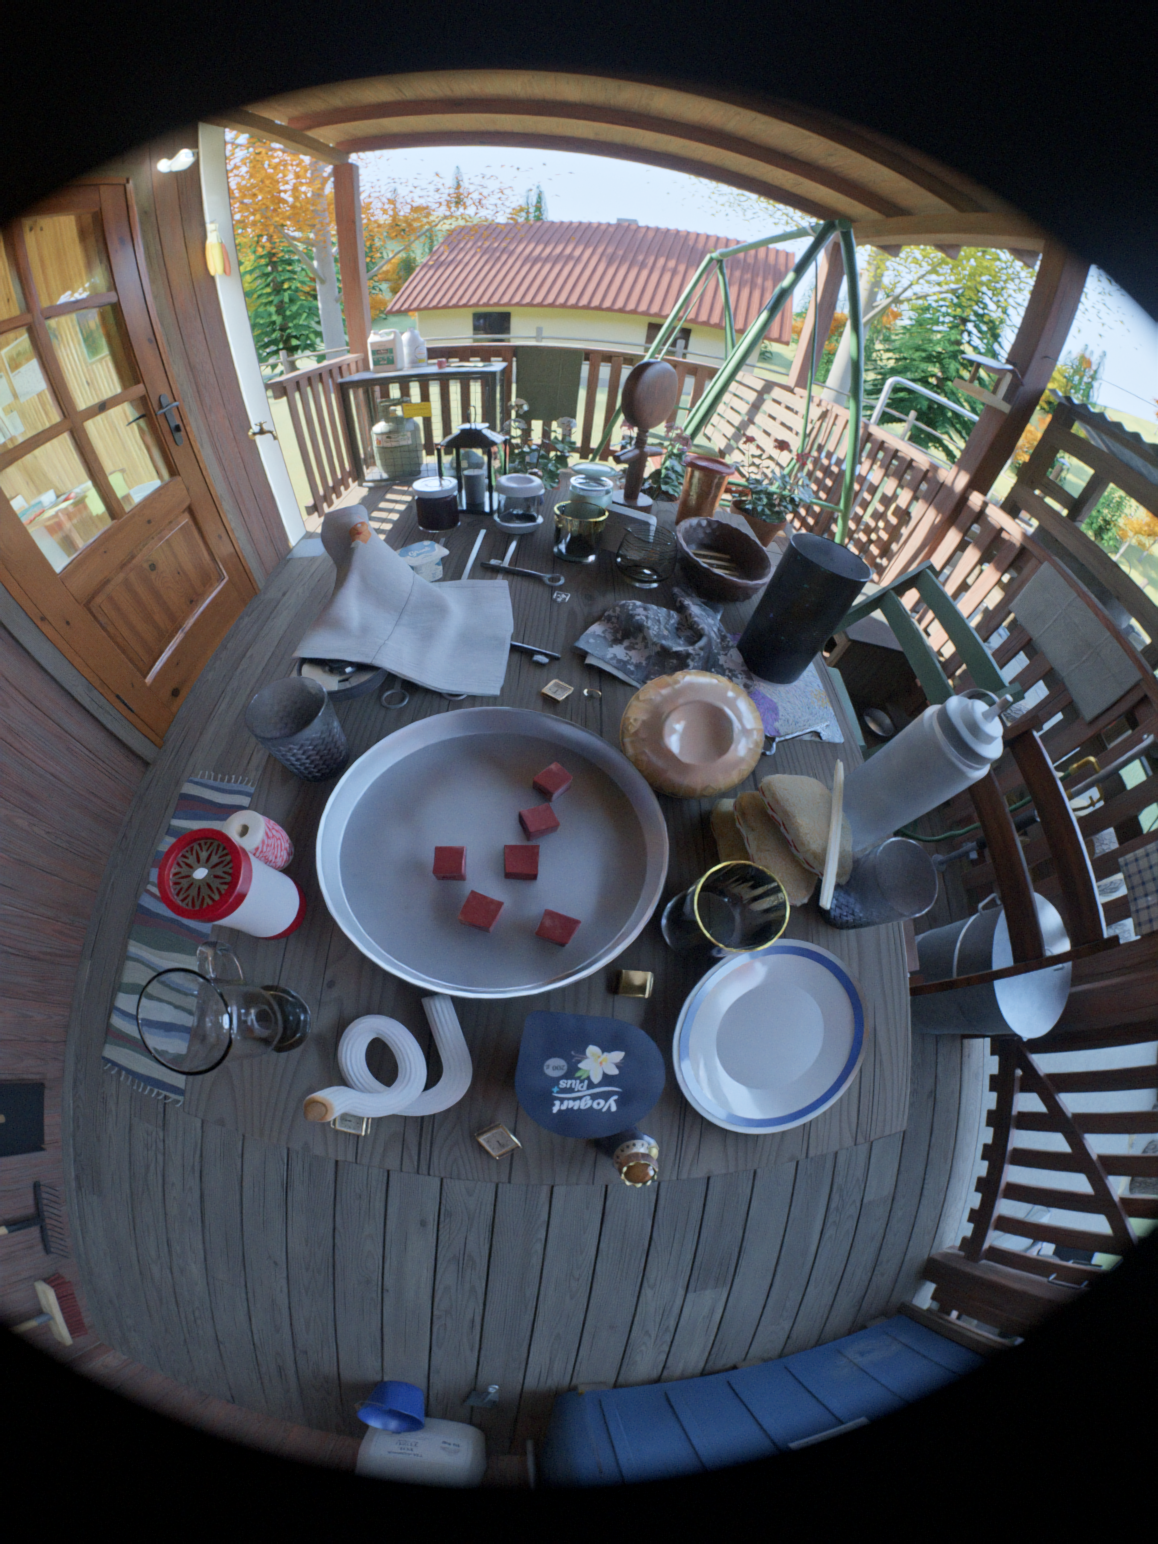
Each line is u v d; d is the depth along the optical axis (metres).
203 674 1.521
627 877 0.413
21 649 0.719
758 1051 0.321
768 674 0.532
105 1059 0.779
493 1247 0.629
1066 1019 0.518
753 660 0.533
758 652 0.519
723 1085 0.303
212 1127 0.742
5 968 0.649
